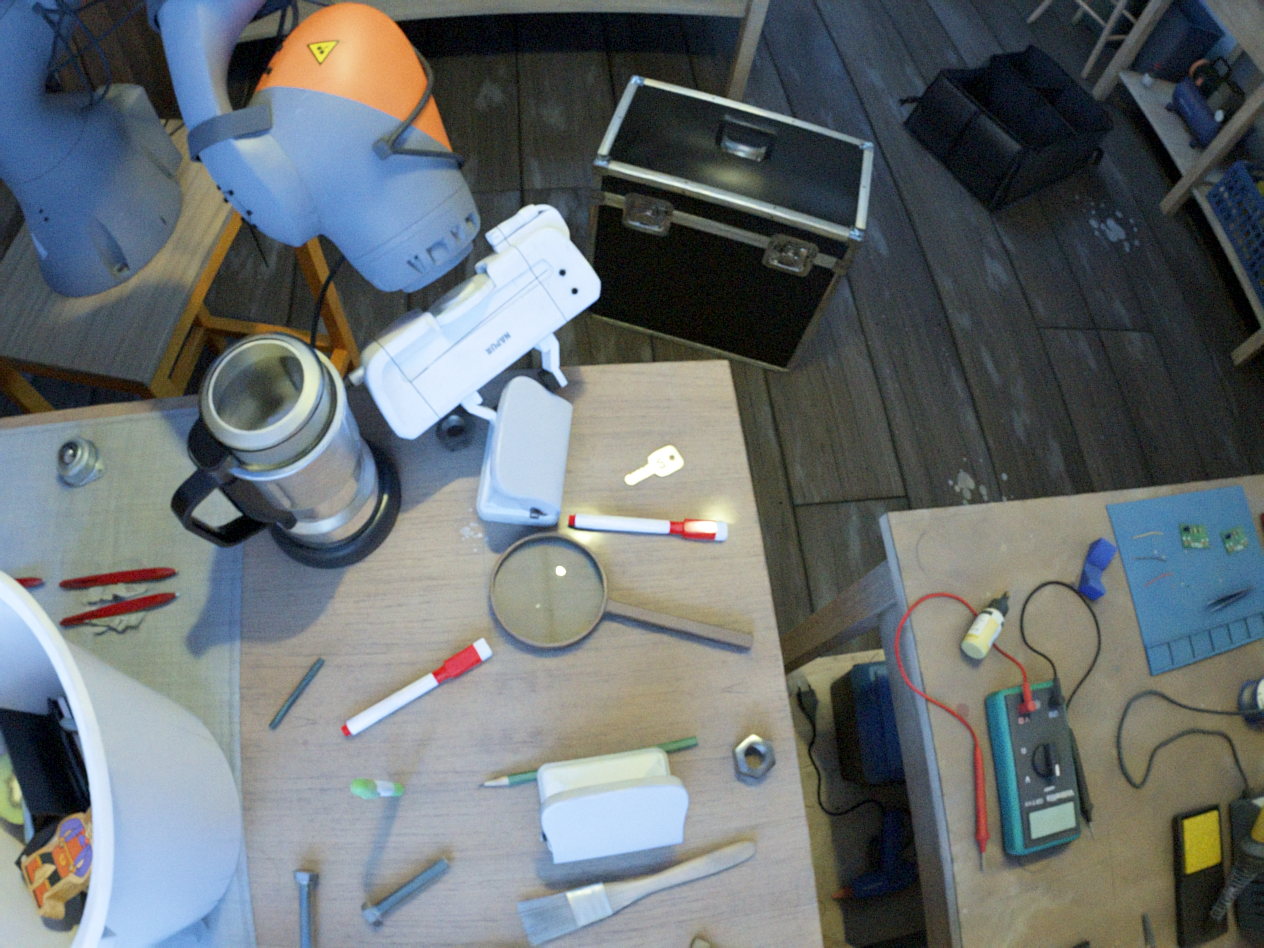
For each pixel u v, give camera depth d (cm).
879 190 201.7
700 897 54.6
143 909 34.1
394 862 53.2
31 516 59.2
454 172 51.0
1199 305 204.6
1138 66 248.5
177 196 89.2
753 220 133.2
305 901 49.8
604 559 64.4
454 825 54.9
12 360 80.1
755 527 66.9
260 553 61.2
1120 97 245.8
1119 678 70.0
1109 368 187.9
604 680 60.5
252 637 58.5
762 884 55.4
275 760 55.0
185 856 40.2
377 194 47.2
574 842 50.1
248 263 171.7
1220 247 219.1
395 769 56.0
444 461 66.2
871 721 112.0
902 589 71.9
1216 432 185.3
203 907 45.8
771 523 159.8
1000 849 62.4
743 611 63.9
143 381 80.2
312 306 168.6
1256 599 75.3
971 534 74.5
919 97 203.6
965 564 73.1
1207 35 217.7
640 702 60.1
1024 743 63.3
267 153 42.4
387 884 52.5
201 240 88.5
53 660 31.5
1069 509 76.9
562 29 216.0
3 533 58.1
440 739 57.3
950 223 200.4
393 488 63.0
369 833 53.8
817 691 130.1
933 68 230.5
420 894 52.5
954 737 66.3
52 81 195.2
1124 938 59.1
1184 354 194.9
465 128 194.7
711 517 66.8
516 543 62.6
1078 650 70.8
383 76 44.3
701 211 134.6
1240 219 194.8
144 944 37.0
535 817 55.8
